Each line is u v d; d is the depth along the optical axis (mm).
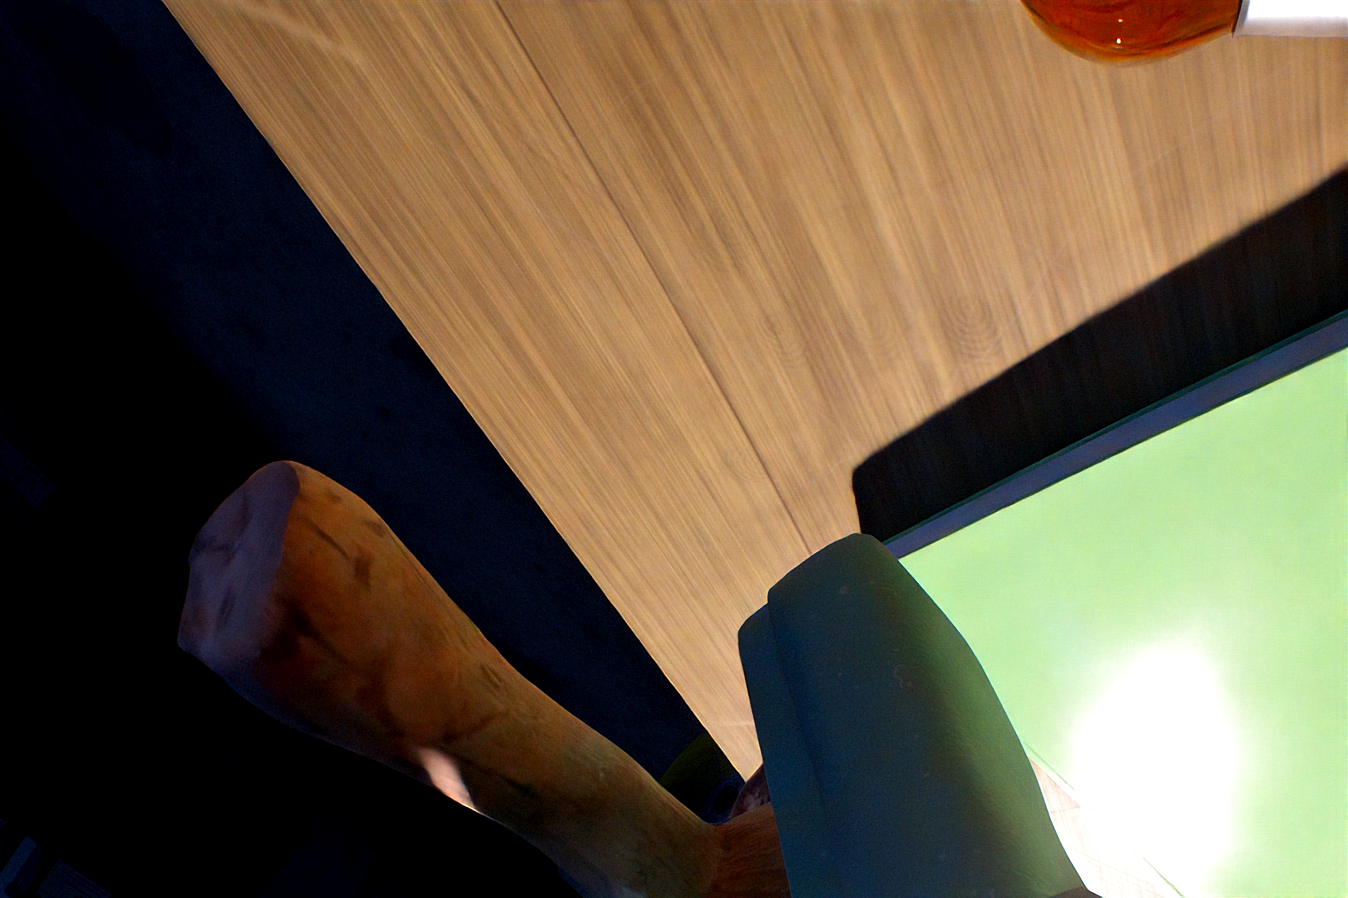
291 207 1215
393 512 1887
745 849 78
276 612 54
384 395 1541
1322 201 97
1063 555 157
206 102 1091
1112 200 111
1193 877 223
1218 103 94
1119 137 103
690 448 195
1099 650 173
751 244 144
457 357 201
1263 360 117
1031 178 114
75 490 1926
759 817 82
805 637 58
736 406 179
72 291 1667
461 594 2069
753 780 97
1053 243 121
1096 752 200
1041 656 182
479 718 64
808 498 192
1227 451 124
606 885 75
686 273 155
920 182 122
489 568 1909
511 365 196
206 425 1921
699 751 1839
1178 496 135
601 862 74
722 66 118
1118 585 157
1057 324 132
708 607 244
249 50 145
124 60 1082
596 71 126
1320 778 170
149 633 2532
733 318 160
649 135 133
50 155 1321
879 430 168
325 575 55
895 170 122
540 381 197
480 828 2827
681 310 163
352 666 57
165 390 1864
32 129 1284
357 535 57
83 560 2337
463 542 1864
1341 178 94
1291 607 141
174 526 2541
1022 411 149
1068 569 159
